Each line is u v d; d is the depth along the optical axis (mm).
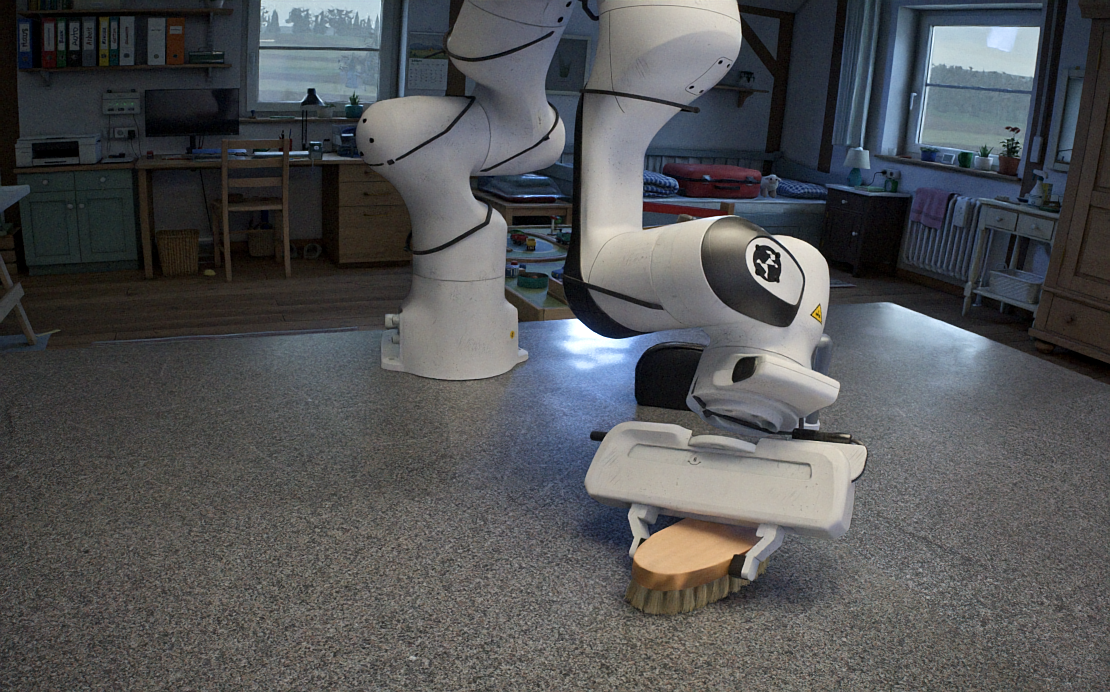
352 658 494
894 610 570
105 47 4045
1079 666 493
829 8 5629
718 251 583
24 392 872
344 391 950
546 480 762
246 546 613
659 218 5057
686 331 1270
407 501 706
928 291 5030
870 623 554
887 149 5423
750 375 581
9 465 698
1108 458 849
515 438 850
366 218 4635
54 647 464
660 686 485
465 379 1008
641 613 563
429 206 938
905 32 5125
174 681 451
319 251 5079
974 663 504
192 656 477
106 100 4388
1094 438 908
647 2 593
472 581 593
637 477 634
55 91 4278
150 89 4502
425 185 916
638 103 644
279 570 585
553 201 4881
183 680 453
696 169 5157
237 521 649
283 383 962
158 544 601
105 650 470
